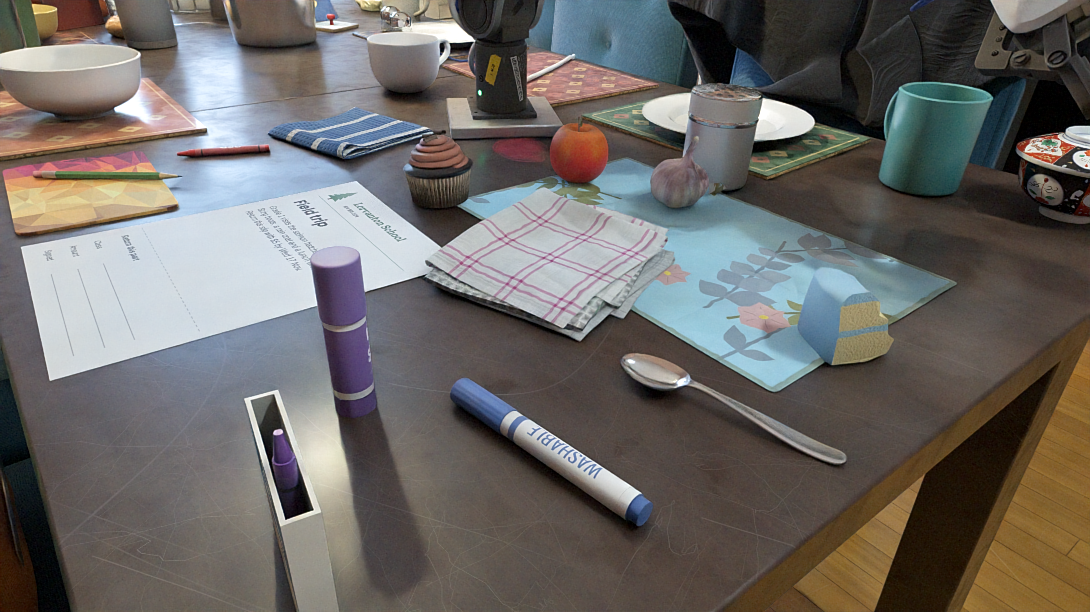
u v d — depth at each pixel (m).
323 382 0.437
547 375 0.448
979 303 0.541
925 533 0.888
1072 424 1.610
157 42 1.241
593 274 0.527
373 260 0.578
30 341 0.468
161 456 0.379
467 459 0.381
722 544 0.336
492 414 0.393
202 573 0.316
